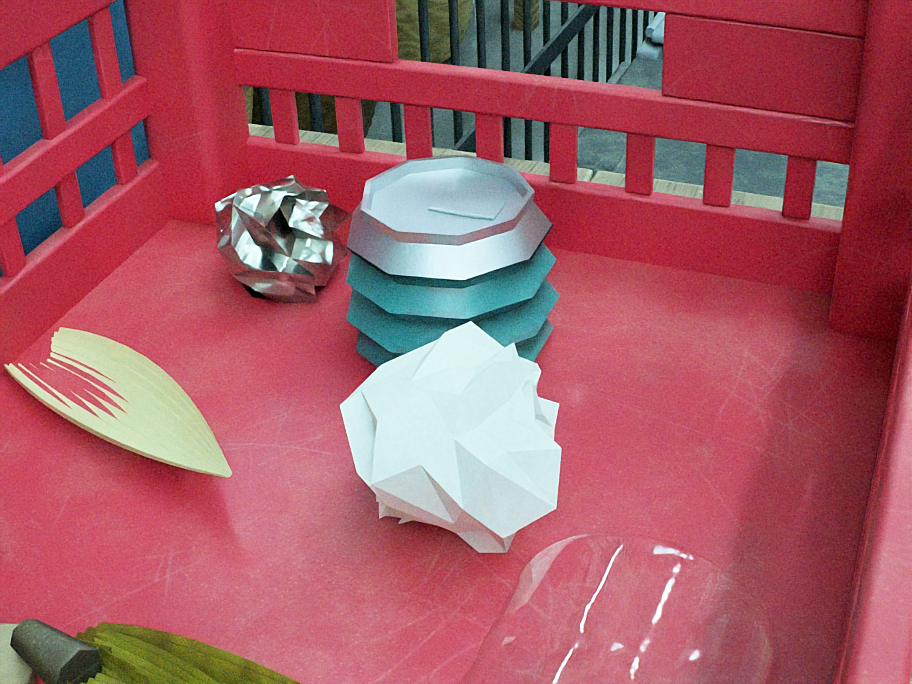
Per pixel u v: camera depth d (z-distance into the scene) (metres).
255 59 0.481
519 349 0.403
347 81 0.471
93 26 0.441
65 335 0.435
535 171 0.564
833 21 0.391
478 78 0.450
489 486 0.313
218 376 0.418
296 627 0.324
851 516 0.350
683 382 0.406
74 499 0.368
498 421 0.321
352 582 0.337
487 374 0.320
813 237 0.436
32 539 0.354
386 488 0.320
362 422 0.331
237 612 0.329
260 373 0.418
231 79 0.485
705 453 0.376
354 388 0.409
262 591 0.335
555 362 0.417
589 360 0.417
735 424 0.387
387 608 0.329
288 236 0.436
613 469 0.372
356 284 0.397
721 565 0.337
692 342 0.424
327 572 0.340
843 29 0.391
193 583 0.338
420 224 0.387
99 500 0.368
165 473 0.377
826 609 0.321
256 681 0.303
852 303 0.416
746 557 0.339
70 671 0.295
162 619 0.327
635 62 1.227
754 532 0.347
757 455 0.374
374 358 0.409
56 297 0.446
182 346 0.433
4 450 0.388
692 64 0.418
